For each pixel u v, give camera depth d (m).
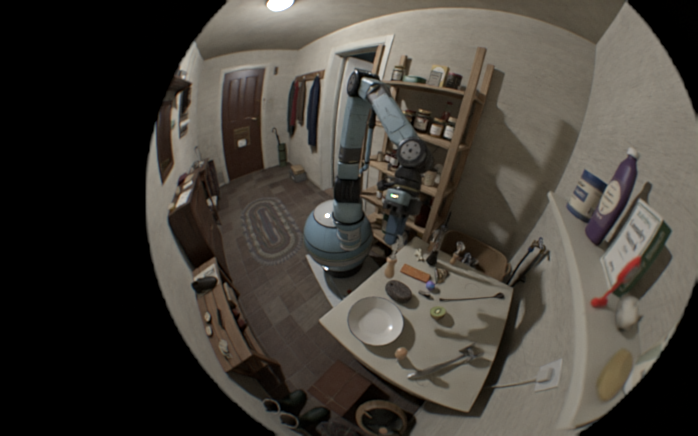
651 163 0.157
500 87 0.921
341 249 0.943
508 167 1.091
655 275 0.080
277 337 0.655
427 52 1.036
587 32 0.356
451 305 0.577
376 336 0.408
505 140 1.039
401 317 0.461
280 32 0.875
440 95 1.136
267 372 0.349
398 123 0.436
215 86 0.745
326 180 2.411
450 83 0.880
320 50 1.541
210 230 0.671
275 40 1.047
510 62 0.814
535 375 0.231
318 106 1.876
